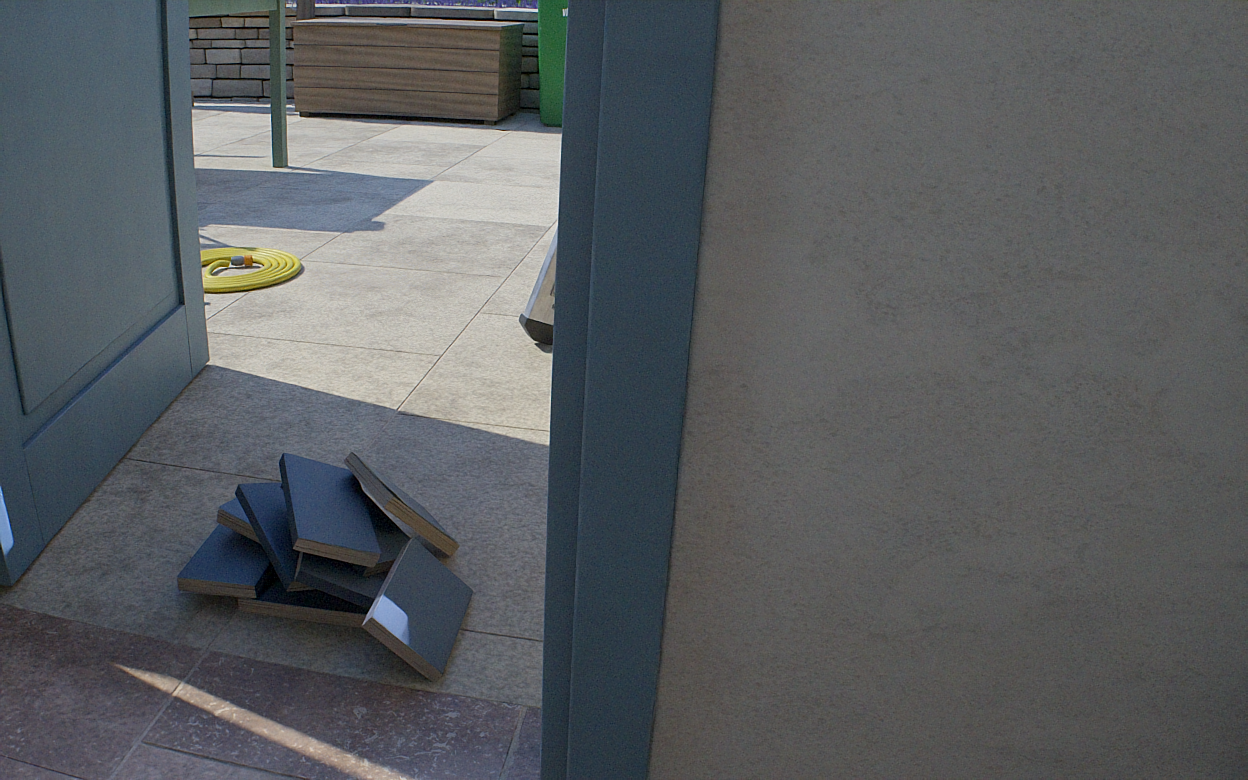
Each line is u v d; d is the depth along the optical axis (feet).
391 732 3.472
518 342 7.257
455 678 3.787
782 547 2.139
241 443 5.485
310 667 3.764
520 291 8.393
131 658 3.679
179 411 5.811
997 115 1.727
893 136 1.770
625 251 1.883
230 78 19.761
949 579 2.121
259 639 3.891
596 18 1.753
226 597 4.132
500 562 4.575
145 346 5.418
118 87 4.803
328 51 17.117
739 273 1.912
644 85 1.754
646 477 2.068
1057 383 1.914
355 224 10.250
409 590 3.934
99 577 4.158
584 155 1.858
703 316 1.956
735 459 2.070
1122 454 1.954
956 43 1.687
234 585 3.981
